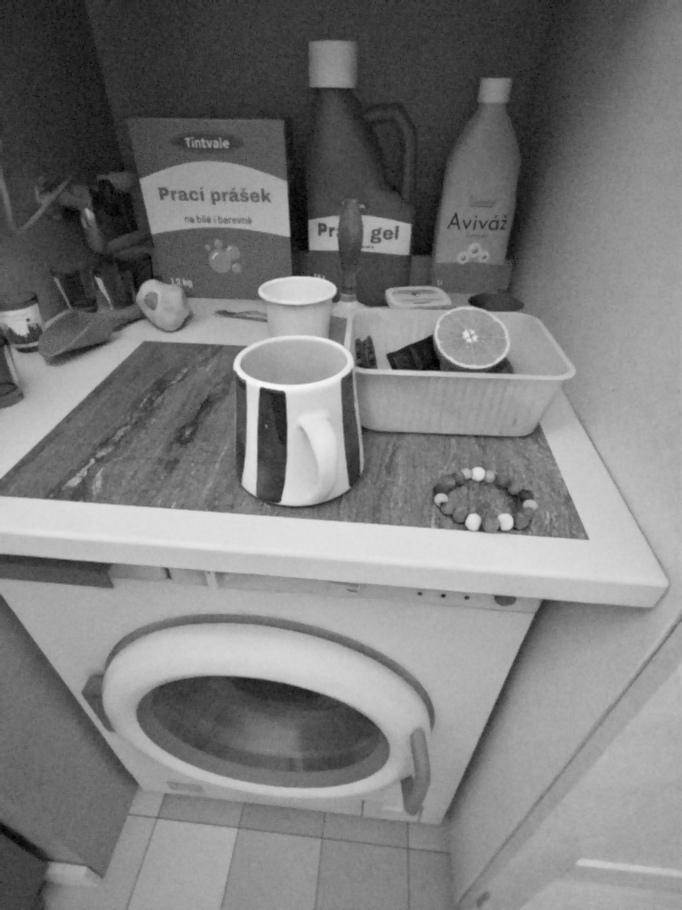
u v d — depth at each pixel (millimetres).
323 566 310
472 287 647
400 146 719
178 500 343
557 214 536
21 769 624
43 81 585
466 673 554
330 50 509
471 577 303
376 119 554
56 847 740
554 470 375
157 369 506
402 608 488
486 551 309
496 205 586
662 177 332
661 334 321
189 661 511
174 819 923
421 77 667
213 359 526
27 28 554
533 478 367
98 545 319
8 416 431
